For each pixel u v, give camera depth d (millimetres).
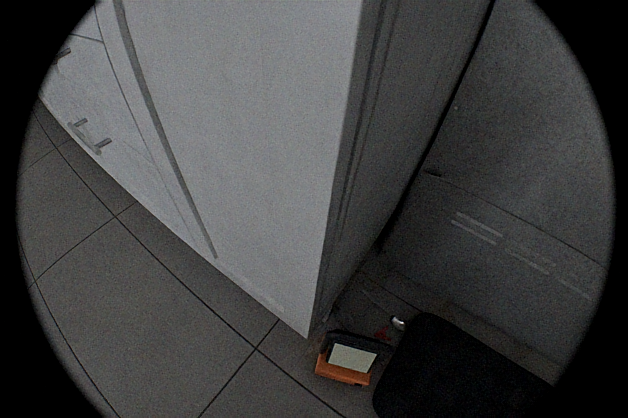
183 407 476
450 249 620
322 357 510
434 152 577
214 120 221
